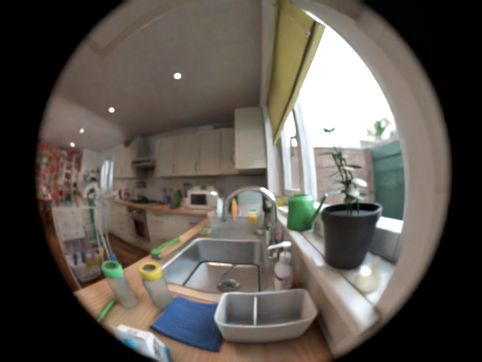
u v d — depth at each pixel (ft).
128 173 6.668
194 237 2.258
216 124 7.527
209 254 2.193
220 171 6.083
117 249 4.149
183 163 6.311
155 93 3.908
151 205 5.381
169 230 5.166
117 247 4.347
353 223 0.415
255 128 4.422
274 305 0.542
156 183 7.465
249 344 0.257
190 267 1.703
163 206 5.809
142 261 1.078
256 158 4.302
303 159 1.999
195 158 6.250
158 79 3.209
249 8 1.175
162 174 6.339
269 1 0.674
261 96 4.510
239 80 4.013
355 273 0.343
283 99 2.094
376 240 0.443
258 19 1.521
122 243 5.062
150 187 7.479
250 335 0.282
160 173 6.359
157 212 5.288
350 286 0.275
